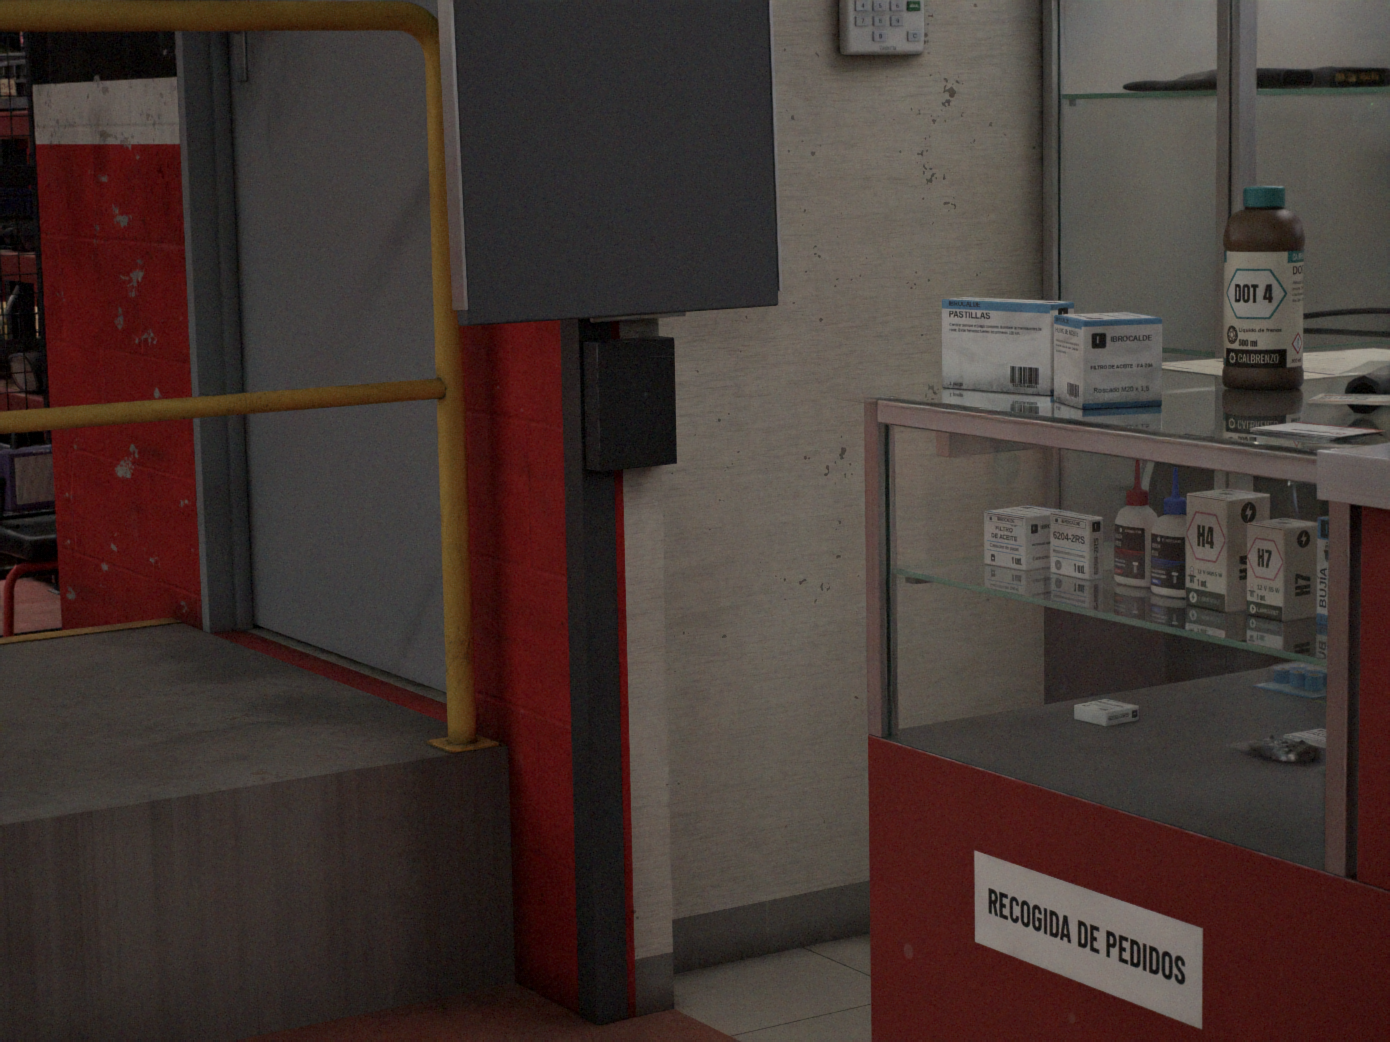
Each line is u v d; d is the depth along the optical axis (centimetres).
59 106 516.4
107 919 359.5
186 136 466.2
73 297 519.6
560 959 381.1
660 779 374.8
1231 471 219.2
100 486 516.8
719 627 392.9
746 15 361.3
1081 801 238.7
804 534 398.9
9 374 770.0
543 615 376.0
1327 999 215.6
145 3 351.7
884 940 265.7
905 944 262.8
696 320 385.2
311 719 407.9
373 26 368.5
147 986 363.4
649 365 362.1
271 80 453.8
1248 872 221.8
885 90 397.9
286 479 463.7
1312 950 216.5
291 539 464.2
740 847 399.0
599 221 352.0
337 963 377.9
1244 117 379.0
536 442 373.1
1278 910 219.3
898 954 263.9
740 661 395.4
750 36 361.8
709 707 393.5
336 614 451.8
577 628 367.7
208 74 467.0
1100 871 237.4
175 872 363.8
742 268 363.9
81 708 419.0
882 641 261.9
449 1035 371.0
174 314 478.0
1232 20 377.9
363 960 379.9
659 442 364.2
